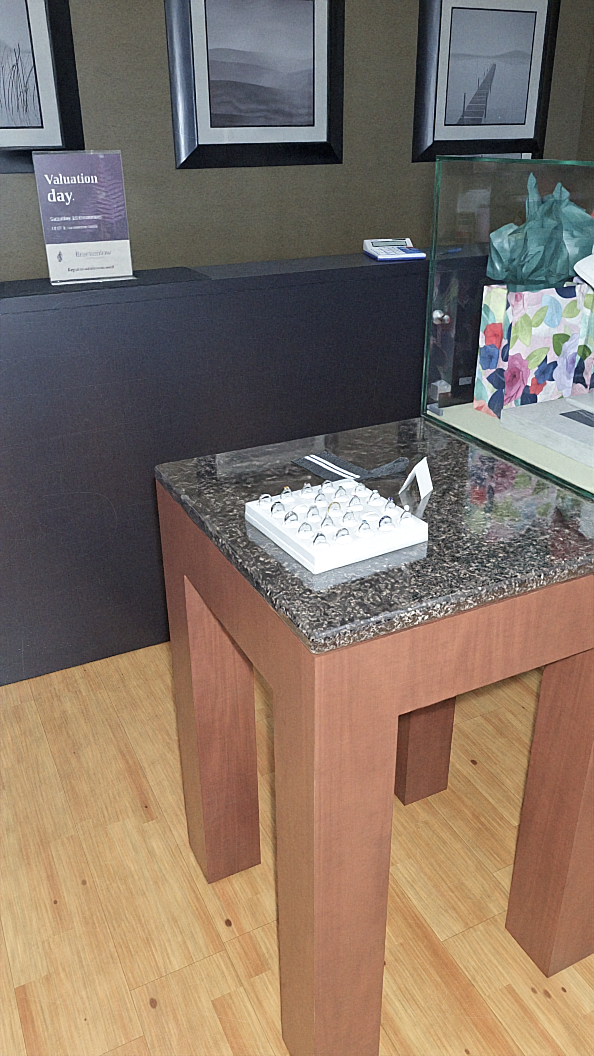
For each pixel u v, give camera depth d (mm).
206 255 3707
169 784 1985
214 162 3546
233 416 2329
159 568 2418
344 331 2380
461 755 2064
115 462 2225
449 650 1026
